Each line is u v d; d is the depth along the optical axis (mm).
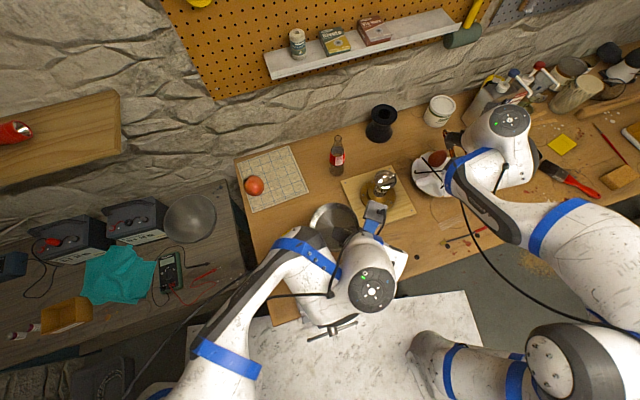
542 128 1054
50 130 594
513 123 487
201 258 1006
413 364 861
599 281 307
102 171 879
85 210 1036
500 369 478
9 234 1016
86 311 915
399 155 1025
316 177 998
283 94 837
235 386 284
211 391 272
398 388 844
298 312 805
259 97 816
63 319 930
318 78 825
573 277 337
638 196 1805
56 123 602
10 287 986
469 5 738
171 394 283
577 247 336
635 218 1663
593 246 323
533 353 327
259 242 900
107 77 617
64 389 1404
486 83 1024
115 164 870
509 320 1571
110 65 596
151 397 541
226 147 975
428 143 1043
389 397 835
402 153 1028
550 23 946
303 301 407
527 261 1707
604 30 1090
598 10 967
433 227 900
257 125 924
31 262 1023
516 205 427
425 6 696
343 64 779
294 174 1003
